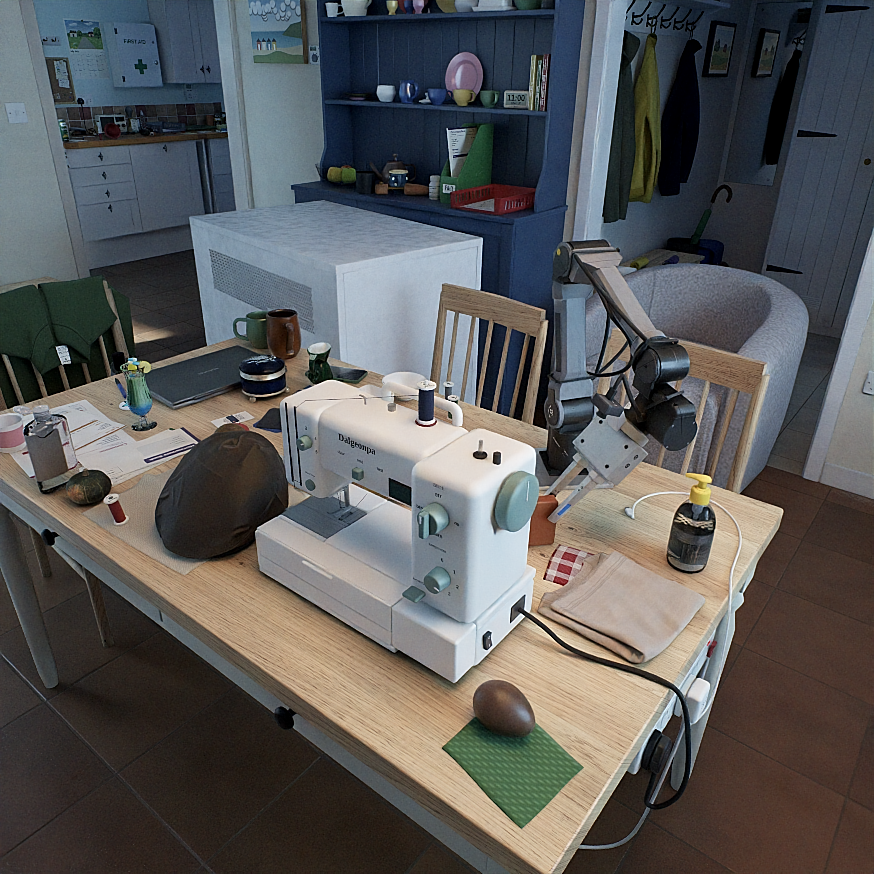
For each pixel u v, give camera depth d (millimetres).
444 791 782
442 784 789
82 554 1330
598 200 3077
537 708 885
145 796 1587
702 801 1595
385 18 3097
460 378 2641
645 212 4280
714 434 2567
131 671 1912
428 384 914
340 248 2287
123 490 1321
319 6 3289
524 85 2999
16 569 1673
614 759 821
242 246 2479
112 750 1692
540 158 3070
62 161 3450
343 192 3309
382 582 965
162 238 5991
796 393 3623
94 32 5636
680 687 1025
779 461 2989
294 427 992
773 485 2816
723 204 5164
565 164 2986
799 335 2581
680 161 4136
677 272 2999
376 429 920
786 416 3380
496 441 895
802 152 4139
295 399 994
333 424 947
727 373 1650
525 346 1991
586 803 771
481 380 2121
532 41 2911
